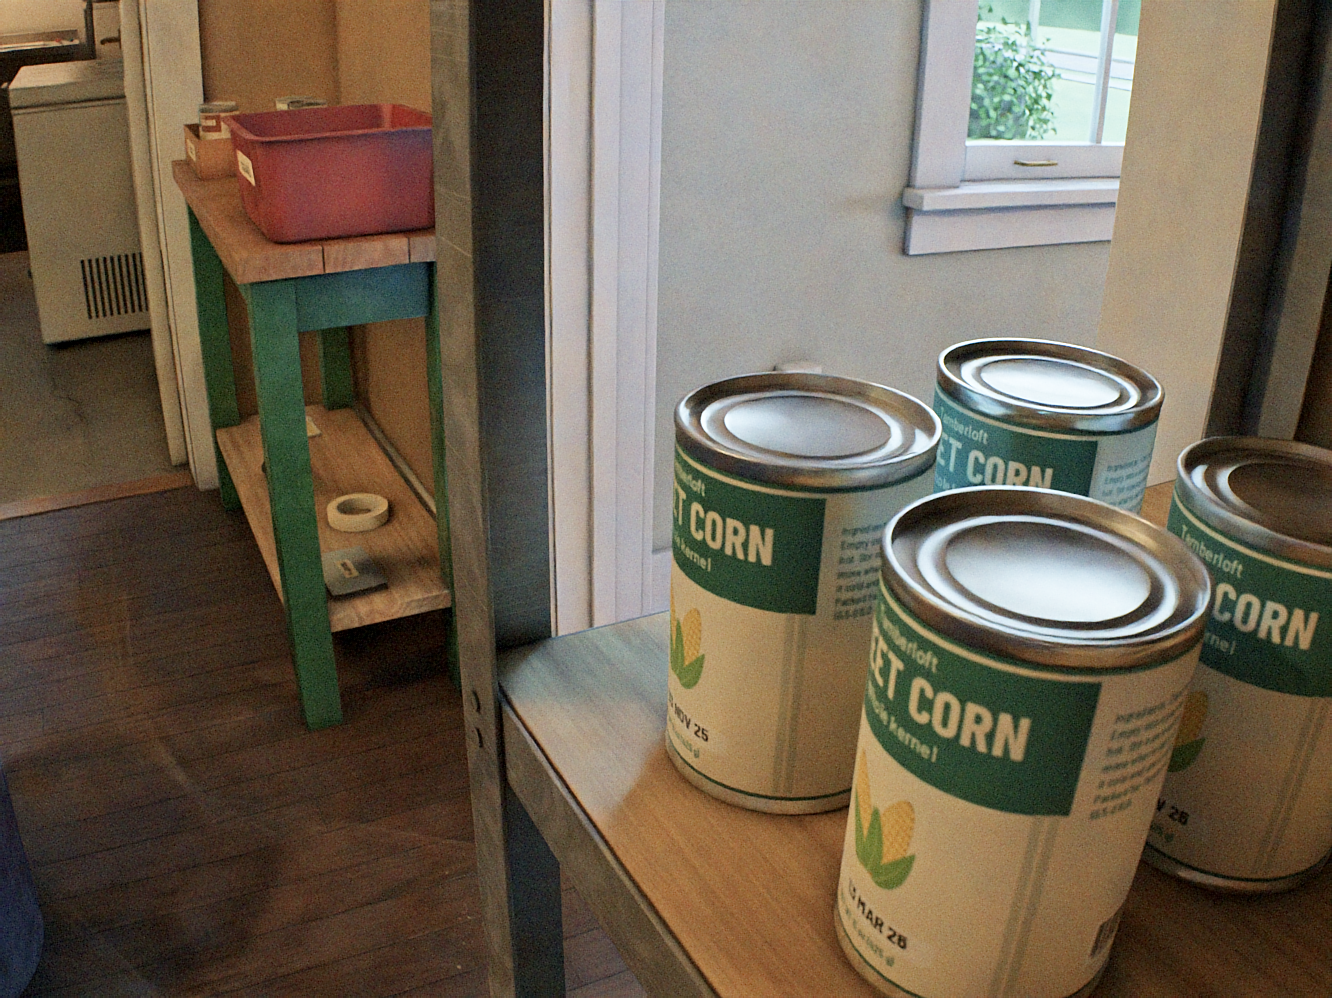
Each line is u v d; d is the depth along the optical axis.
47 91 3.204
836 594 0.311
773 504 0.301
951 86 1.982
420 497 2.279
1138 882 0.316
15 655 1.958
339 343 2.508
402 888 1.512
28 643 1.996
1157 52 0.608
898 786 0.257
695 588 0.328
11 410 3.065
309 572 1.712
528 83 0.345
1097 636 0.230
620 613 1.787
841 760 0.338
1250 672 0.285
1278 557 0.271
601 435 1.633
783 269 1.988
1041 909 0.251
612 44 1.412
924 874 0.257
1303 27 0.508
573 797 0.350
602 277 1.537
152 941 1.383
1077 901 0.252
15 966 1.256
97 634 2.040
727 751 0.340
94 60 4.224
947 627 0.233
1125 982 0.281
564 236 1.499
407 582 1.870
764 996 0.278
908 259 2.112
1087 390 0.370
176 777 1.689
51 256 3.403
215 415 2.429
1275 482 0.306
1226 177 0.587
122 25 2.273
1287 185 0.547
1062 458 0.346
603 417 1.623
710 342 1.974
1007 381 0.374
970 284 2.211
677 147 1.799
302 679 1.774
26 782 1.644
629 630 0.435
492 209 0.356
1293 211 0.547
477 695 0.405
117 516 2.485
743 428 0.327
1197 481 0.305
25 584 2.190
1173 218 0.625
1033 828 0.241
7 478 2.649
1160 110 0.616
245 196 1.669
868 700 0.269
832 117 1.914
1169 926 0.299
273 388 1.576
